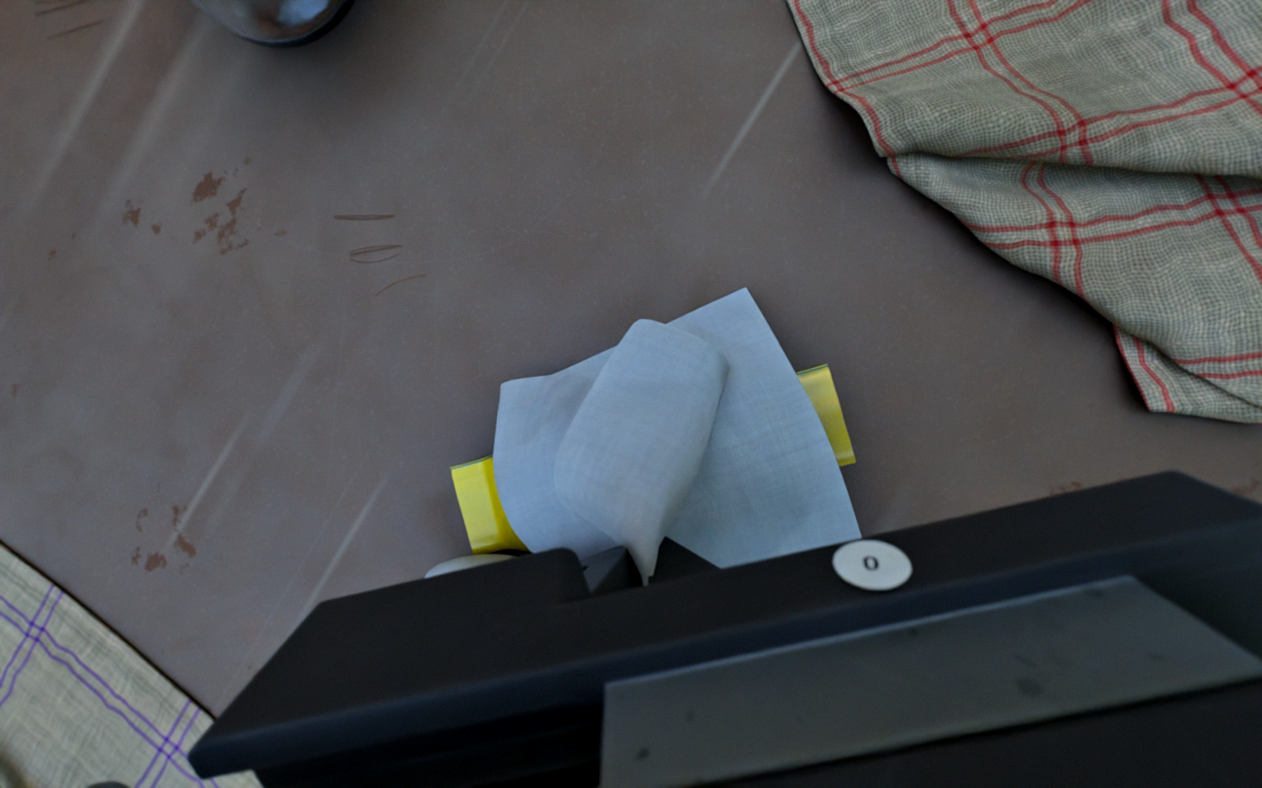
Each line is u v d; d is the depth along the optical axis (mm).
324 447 171
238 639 174
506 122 163
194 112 180
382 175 169
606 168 158
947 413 143
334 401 170
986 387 141
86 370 185
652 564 83
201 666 176
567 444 101
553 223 160
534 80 162
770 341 139
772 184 151
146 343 181
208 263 178
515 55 163
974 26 140
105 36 186
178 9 182
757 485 129
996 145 129
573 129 160
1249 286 121
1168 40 128
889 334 145
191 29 181
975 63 138
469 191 164
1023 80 133
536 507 126
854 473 146
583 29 160
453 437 164
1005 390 141
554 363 159
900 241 145
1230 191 128
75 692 182
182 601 178
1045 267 130
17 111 191
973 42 140
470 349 164
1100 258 127
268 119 176
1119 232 127
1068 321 139
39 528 187
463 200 165
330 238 171
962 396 142
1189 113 121
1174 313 123
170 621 178
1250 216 125
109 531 182
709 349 123
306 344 172
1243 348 122
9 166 191
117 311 183
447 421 164
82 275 186
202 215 179
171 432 179
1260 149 116
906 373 144
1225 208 127
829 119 149
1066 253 127
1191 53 126
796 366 149
